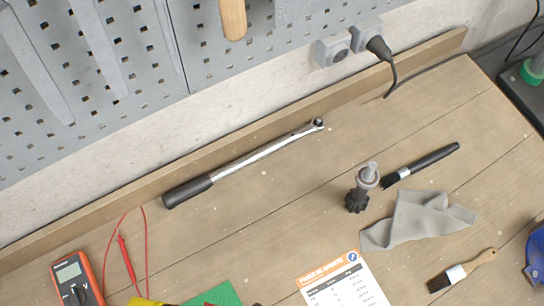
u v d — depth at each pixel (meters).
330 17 0.737
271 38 0.701
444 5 1.013
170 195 0.902
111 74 0.499
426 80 1.110
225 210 0.927
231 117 0.919
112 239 0.888
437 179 0.967
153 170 0.918
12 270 0.836
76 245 0.878
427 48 1.064
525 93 1.180
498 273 0.852
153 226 0.906
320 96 0.980
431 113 1.058
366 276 0.856
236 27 0.547
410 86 1.098
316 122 1.011
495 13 1.223
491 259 0.857
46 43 0.467
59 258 0.861
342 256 0.878
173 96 0.686
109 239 0.888
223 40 0.644
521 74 1.207
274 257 0.877
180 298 0.831
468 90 1.097
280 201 0.939
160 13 0.468
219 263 0.869
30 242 0.796
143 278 0.849
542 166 0.984
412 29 1.027
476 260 0.856
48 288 0.826
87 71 0.542
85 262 0.829
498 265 0.861
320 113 1.035
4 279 0.828
